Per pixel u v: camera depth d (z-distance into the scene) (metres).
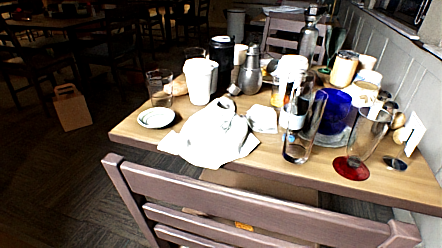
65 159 1.591
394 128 0.608
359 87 0.724
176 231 0.485
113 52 2.028
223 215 0.343
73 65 2.154
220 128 0.565
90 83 2.333
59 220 1.194
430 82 1.164
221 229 0.391
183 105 0.715
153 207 0.424
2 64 1.916
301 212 0.281
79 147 1.703
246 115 0.641
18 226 1.156
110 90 2.524
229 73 0.817
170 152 0.537
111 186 1.400
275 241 0.372
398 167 0.487
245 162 0.506
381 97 0.595
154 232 0.506
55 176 1.455
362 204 1.308
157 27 5.418
